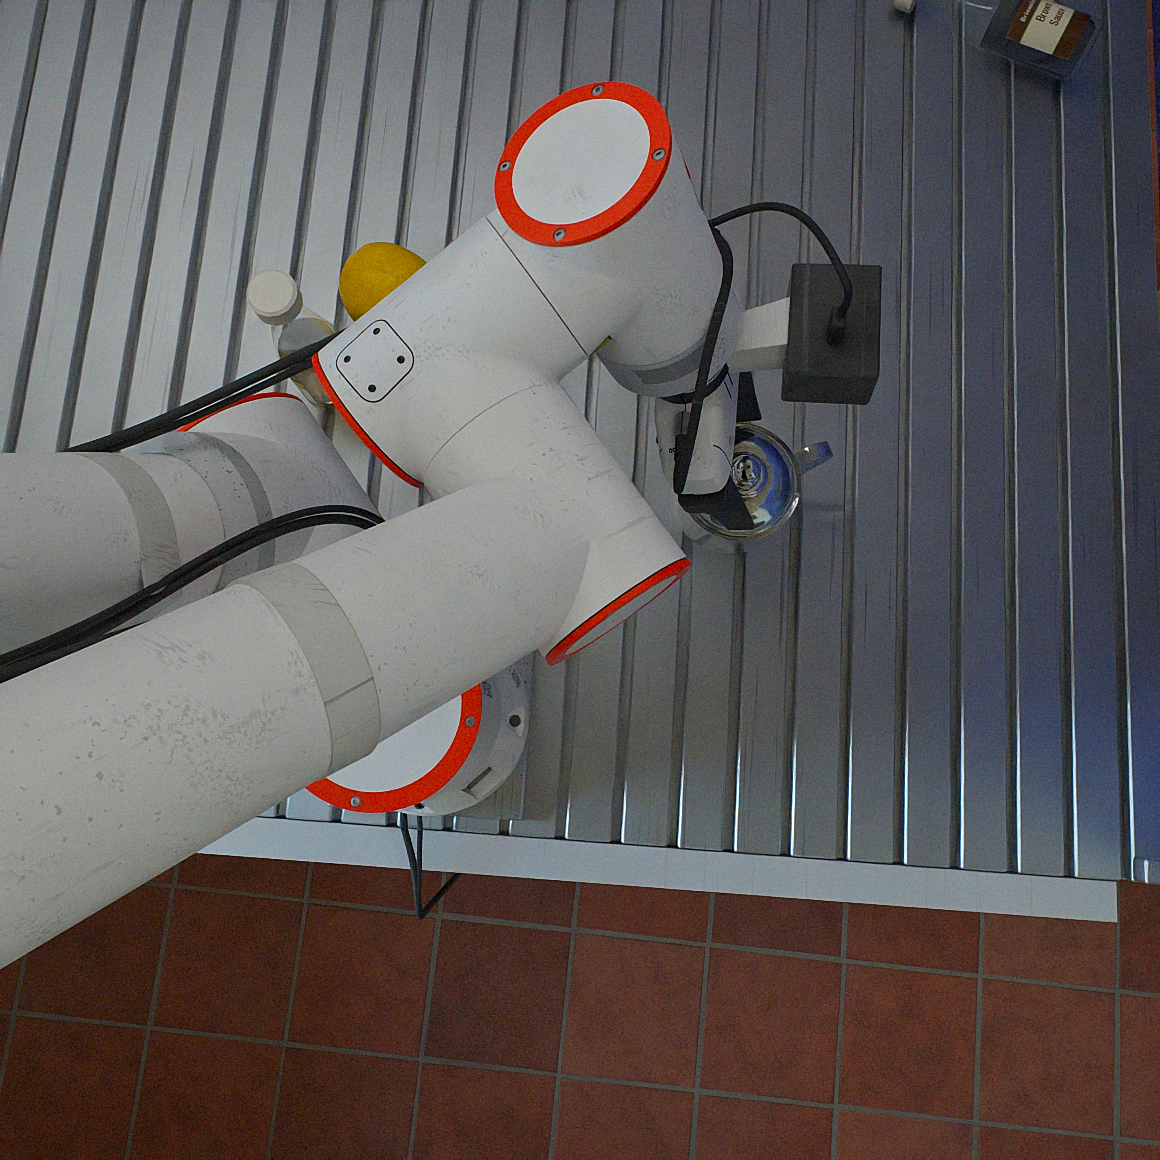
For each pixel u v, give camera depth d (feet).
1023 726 2.415
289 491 1.737
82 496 1.394
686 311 1.455
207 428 1.798
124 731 0.901
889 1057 4.599
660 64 2.790
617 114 1.294
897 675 2.477
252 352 2.596
